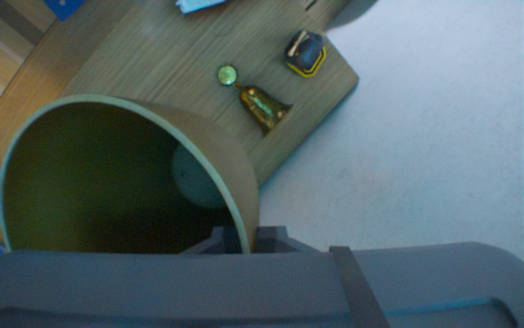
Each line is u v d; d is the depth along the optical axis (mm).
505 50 430
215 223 290
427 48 571
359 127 580
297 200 581
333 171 559
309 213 538
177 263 110
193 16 519
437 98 482
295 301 90
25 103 1156
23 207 178
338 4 931
